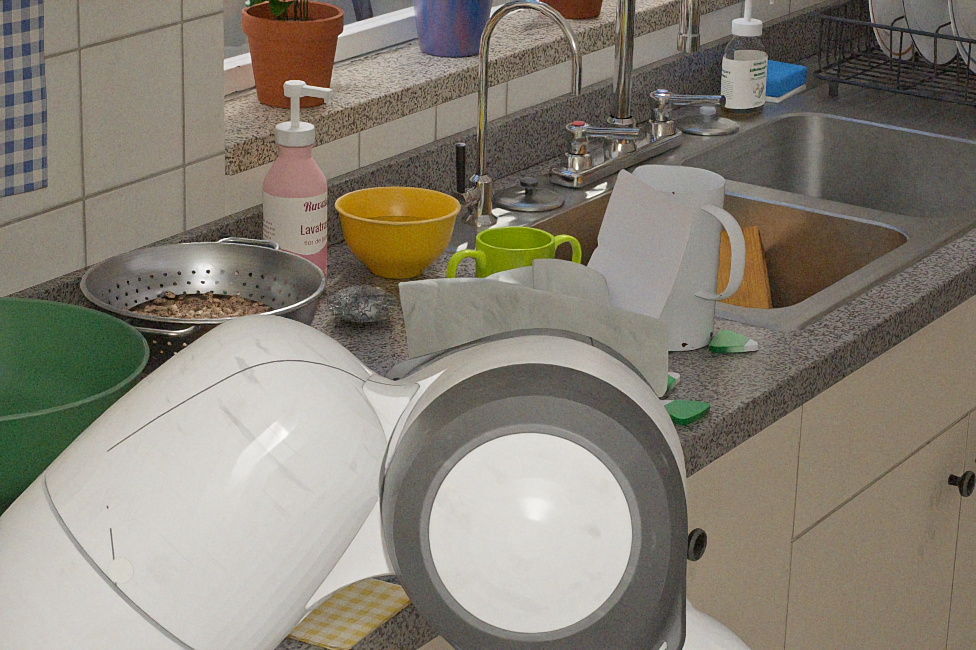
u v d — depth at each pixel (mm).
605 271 2352
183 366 906
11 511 921
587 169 2982
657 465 833
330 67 2724
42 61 2245
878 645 2801
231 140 2588
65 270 2411
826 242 2916
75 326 2160
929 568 2886
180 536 880
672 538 837
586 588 823
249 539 884
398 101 2812
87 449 907
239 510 881
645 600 834
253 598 894
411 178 2850
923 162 3271
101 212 2438
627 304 2301
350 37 2923
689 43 2824
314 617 1875
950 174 3253
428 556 828
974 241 2822
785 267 2954
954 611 2990
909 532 2808
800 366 2422
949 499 2894
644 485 826
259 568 889
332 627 1859
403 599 1904
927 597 2901
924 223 2875
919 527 2831
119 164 2445
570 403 827
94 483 894
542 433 822
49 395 2168
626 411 840
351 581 915
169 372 909
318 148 2717
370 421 903
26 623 889
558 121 3098
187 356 910
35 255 2371
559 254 2896
